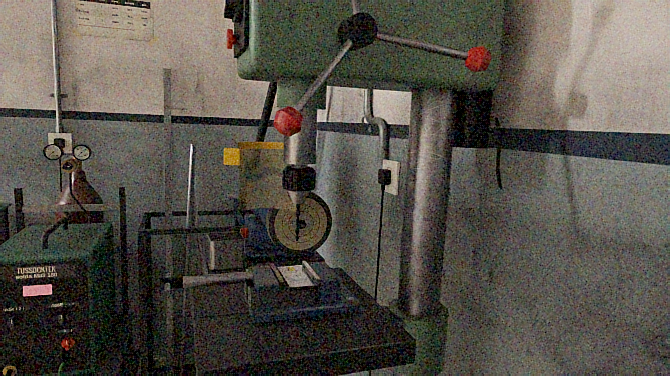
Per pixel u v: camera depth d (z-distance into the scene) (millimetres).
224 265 1042
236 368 496
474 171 803
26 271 1215
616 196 540
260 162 2102
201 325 587
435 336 706
